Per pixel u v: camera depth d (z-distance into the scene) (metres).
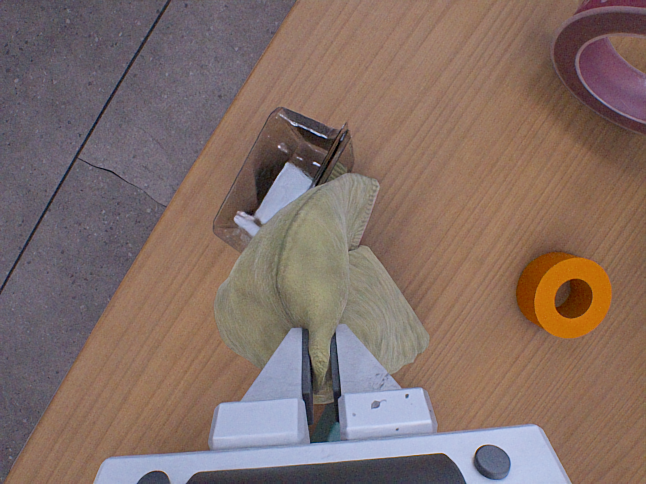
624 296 0.290
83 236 1.152
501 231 0.277
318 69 0.254
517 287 0.283
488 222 0.275
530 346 0.291
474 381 0.292
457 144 0.266
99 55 1.085
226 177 0.259
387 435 0.090
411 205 0.270
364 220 0.235
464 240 0.276
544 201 0.276
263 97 0.254
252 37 1.106
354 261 0.218
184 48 1.098
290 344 0.119
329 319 0.120
